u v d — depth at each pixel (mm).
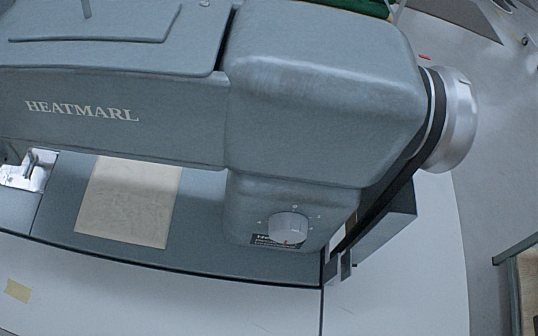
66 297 309
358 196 266
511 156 1746
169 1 209
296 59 179
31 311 291
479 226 1455
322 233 309
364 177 237
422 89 187
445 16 2514
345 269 329
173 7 200
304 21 198
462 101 205
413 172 247
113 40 183
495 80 2145
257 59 176
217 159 241
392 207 307
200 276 346
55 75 175
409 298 358
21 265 314
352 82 179
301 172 239
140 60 176
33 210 350
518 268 1202
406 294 360
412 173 249
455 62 2140
